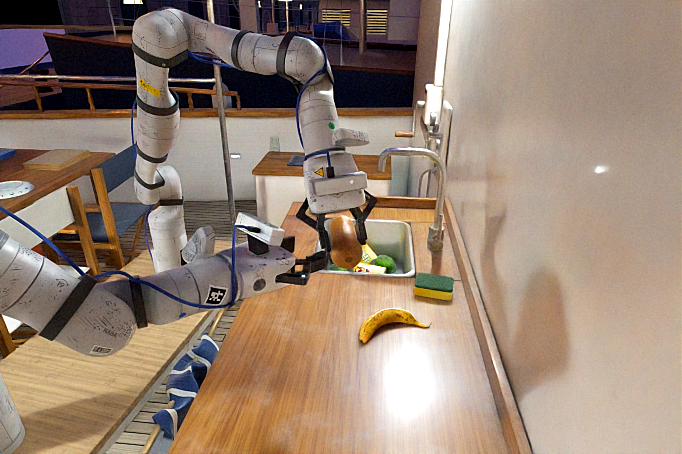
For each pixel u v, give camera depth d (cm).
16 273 44.2
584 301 53.5
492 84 104.6
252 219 66.5
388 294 112.8
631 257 44.1
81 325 48.0
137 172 110.3
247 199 398.6
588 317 52.3
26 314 45.7
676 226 37.7
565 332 58.3
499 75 98.6
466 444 73.8
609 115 49.9
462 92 144.1
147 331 107.1
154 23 82.3
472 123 125.5
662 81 40.7
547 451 62.1
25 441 79.6
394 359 91.7
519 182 80.7
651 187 41.5
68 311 47.1
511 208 84.7
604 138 50.7
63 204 188.5
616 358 45.9
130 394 89.6
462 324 102.2
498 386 79.7
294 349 94.2
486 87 110.6
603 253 49.6
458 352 93.8
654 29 42.3
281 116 365.1
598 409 49.0
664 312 38.7
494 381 82.4
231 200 295.7
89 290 48.9
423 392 83.9
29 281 45.1
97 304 49.1
